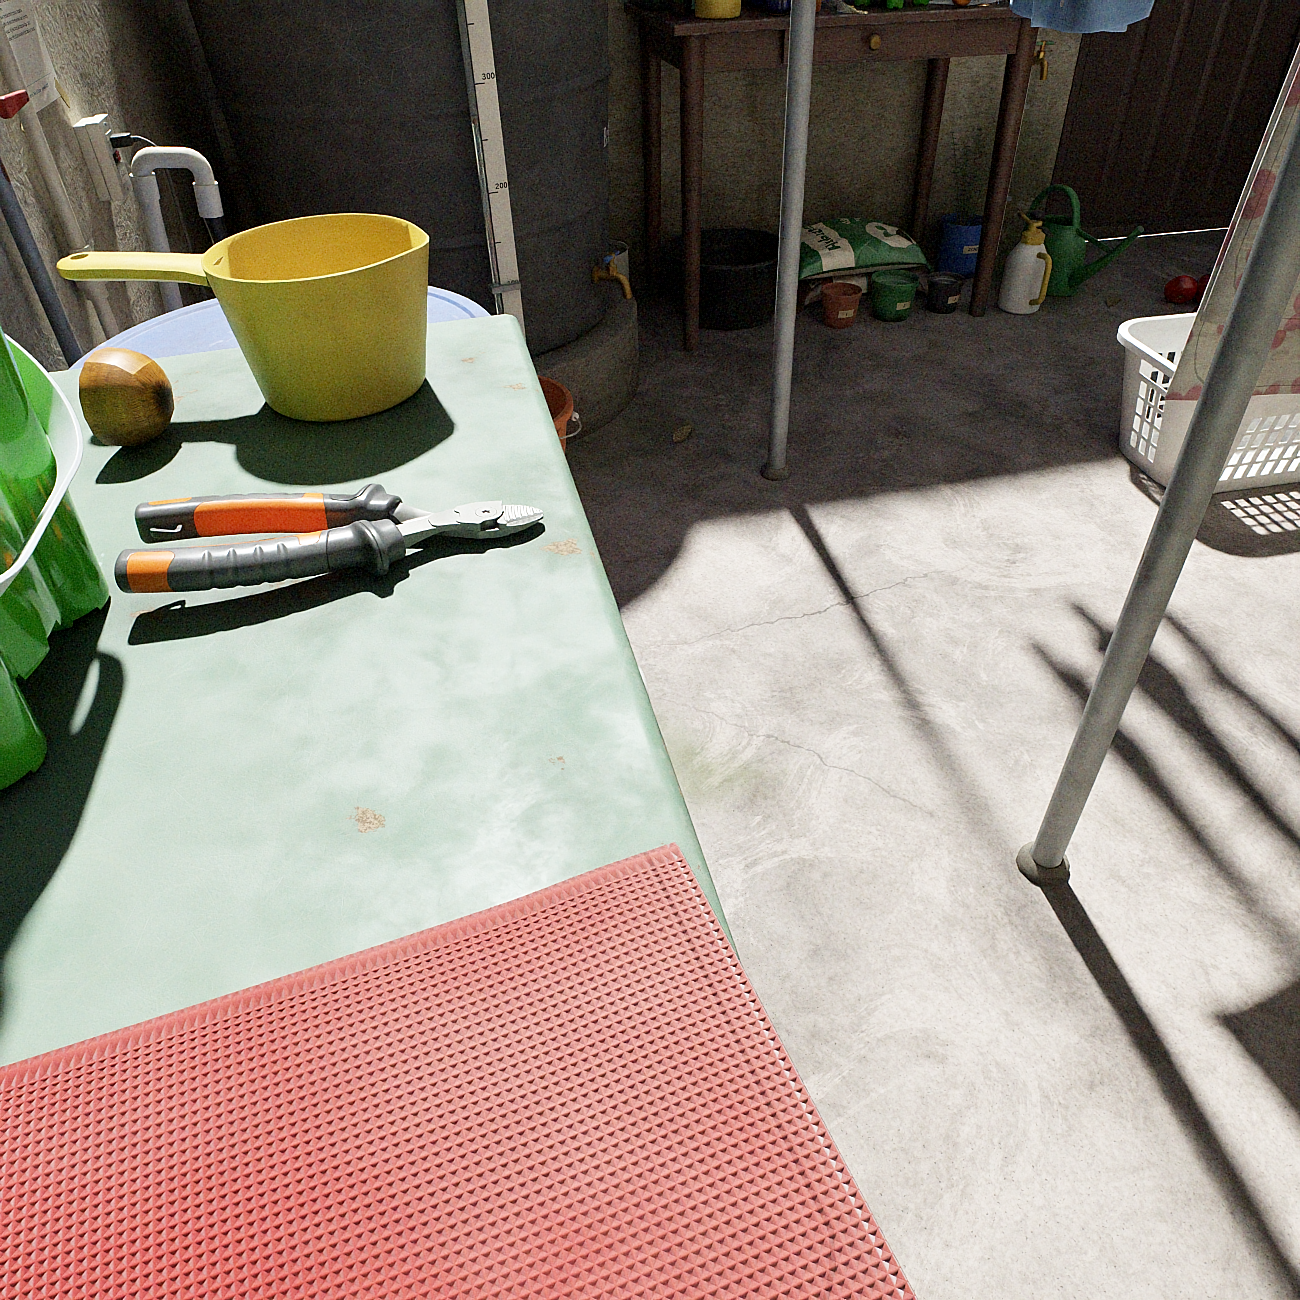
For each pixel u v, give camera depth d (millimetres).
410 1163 234
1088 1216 948
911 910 1237
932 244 3160
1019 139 2997
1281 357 1035
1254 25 2945
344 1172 232
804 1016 1129
